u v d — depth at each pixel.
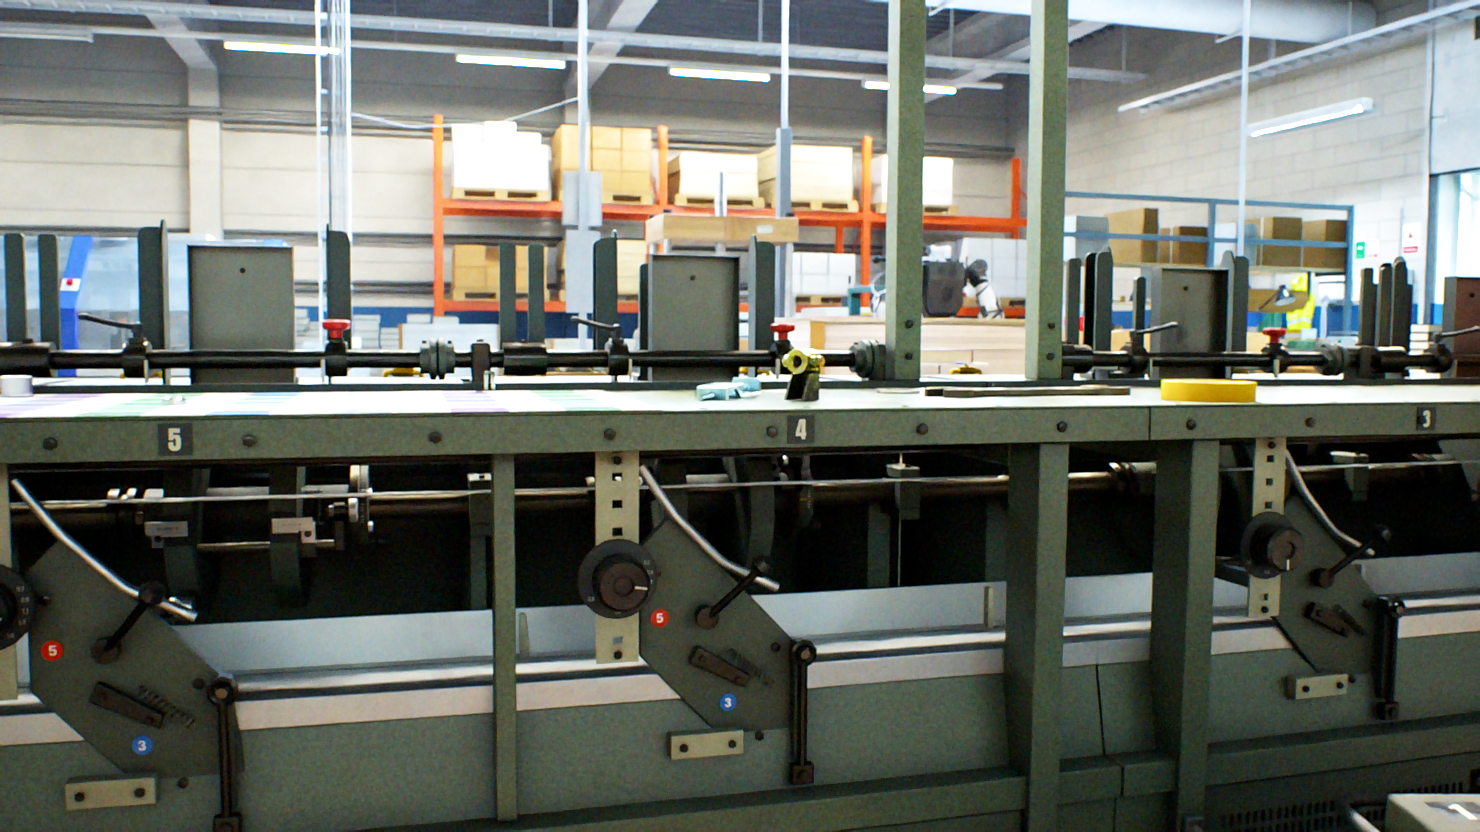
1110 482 2.015
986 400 1.532
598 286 1.846
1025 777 1.497
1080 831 1.541
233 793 1.282
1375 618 1.703
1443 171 10.398
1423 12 10.661
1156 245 8.448
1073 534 2.547
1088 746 1.572
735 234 6.902
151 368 1.596
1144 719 1.600
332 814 1.317
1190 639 1.536
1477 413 1.615
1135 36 14.996
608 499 1.364
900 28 1.815
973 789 1.477
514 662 1.338
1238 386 1.534
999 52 14.237
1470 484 2.183
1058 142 1.899
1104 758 1.562
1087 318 2.121
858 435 1.370
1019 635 1.512
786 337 1.830
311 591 2.136
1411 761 1.671
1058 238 1.911
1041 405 1.433
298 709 1.321
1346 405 1.553
